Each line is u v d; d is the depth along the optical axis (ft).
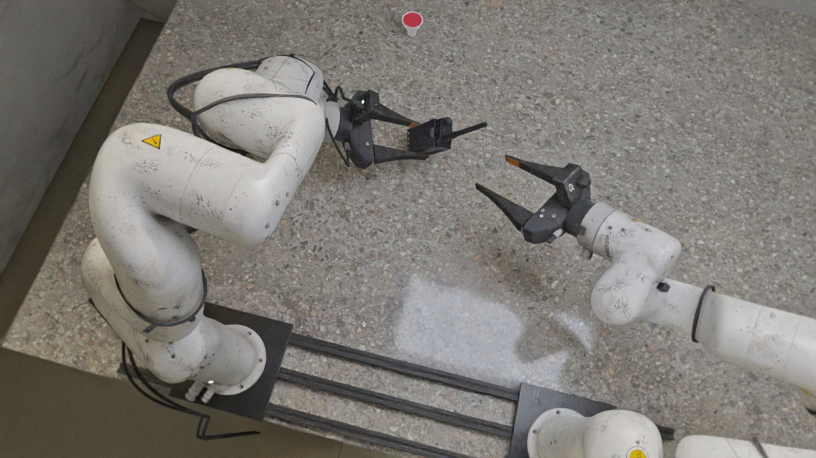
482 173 3.736
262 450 5.711
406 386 3.214
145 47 7.532
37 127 6.318
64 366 5.958
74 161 6.868
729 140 3.888
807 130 3.940
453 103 3.934
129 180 1.566
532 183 3.719
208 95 1.808
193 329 2.099
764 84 4.077
